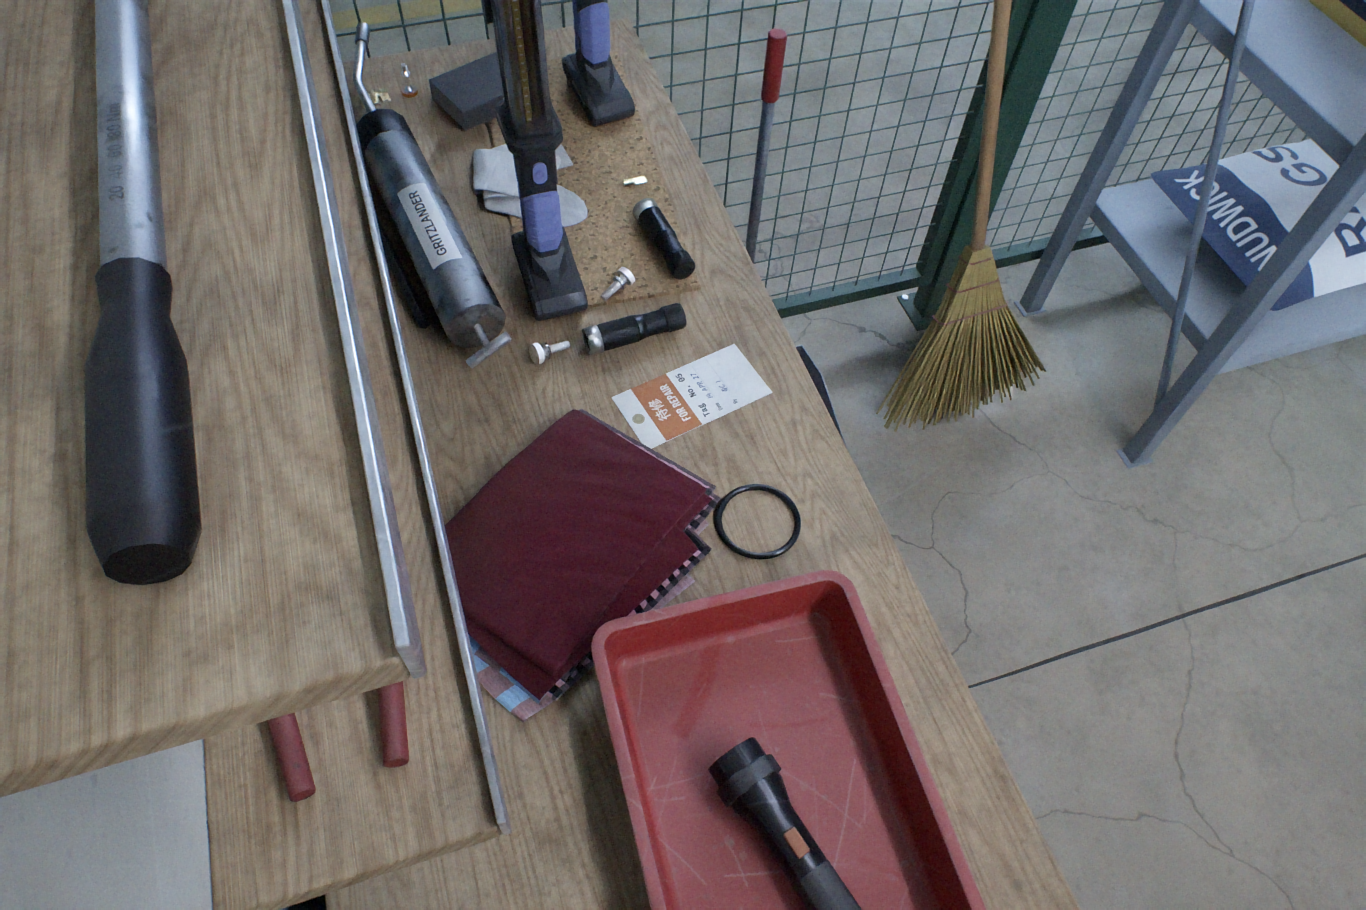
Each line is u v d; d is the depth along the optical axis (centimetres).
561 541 74.2
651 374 86.1
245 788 42.0
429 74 109.2
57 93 36.9
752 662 71.1
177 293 31.4
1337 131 129.3
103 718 23.6
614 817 64.8
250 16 40.1
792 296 185.8
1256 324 149.6
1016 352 179.0
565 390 84.8
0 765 22.9
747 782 62.2
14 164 34.6
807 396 85.4
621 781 62.1
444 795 42.1
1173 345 165.7
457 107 101.4
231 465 27.8
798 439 82.8
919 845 63.8
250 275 32.0
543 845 63.6
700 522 77.2
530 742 67.4
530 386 84.9
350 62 109.8
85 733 23.4
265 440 28.4
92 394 26.3
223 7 40.4
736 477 80.4
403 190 90.4
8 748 23.1
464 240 88.6
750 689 69.9
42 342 30.1
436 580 47.9
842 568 76.0
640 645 70.1
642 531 74.9
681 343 88.3
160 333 27.9
